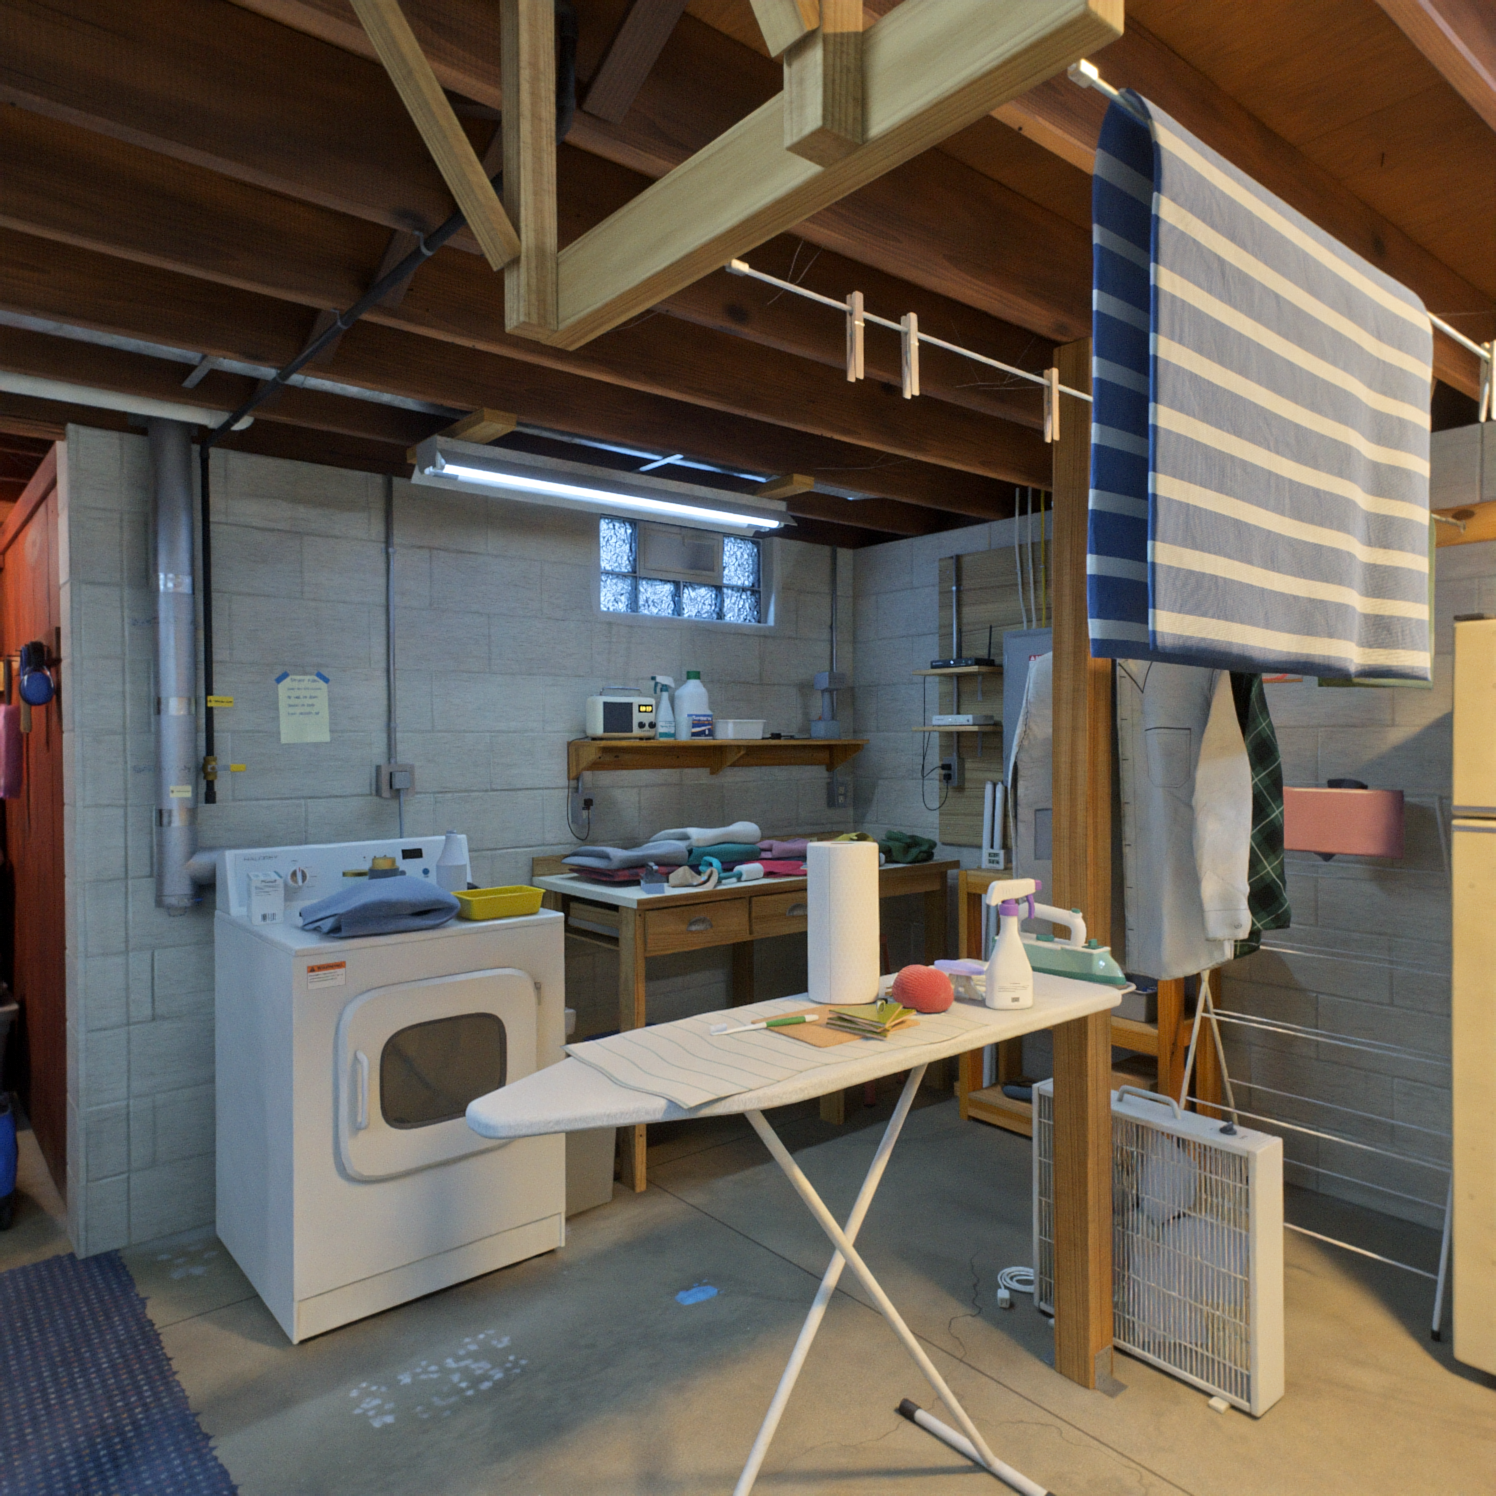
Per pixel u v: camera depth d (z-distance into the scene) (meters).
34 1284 2.699
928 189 1.906
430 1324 2.493
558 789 3.720
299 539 3.153
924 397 3.126
